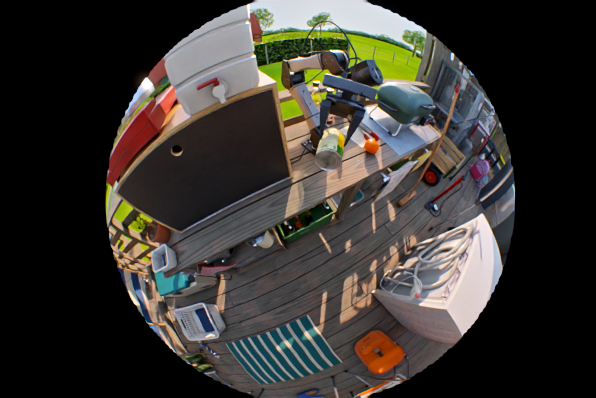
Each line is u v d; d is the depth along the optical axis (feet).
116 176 0.474
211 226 1.733
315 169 2.139
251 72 0.734
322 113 1.093
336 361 2.543
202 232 1.690
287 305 3.431
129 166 0.604
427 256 2.478
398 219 4.541
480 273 1.079
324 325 3.158
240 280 3.709
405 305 2.017
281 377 2.188
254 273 3.824
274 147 1.466
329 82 0.859
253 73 0.751
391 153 2.316
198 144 0.970
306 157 2.251
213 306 3.087
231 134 1.087
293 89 1.586
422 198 4.902
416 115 2.098
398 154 2.303
